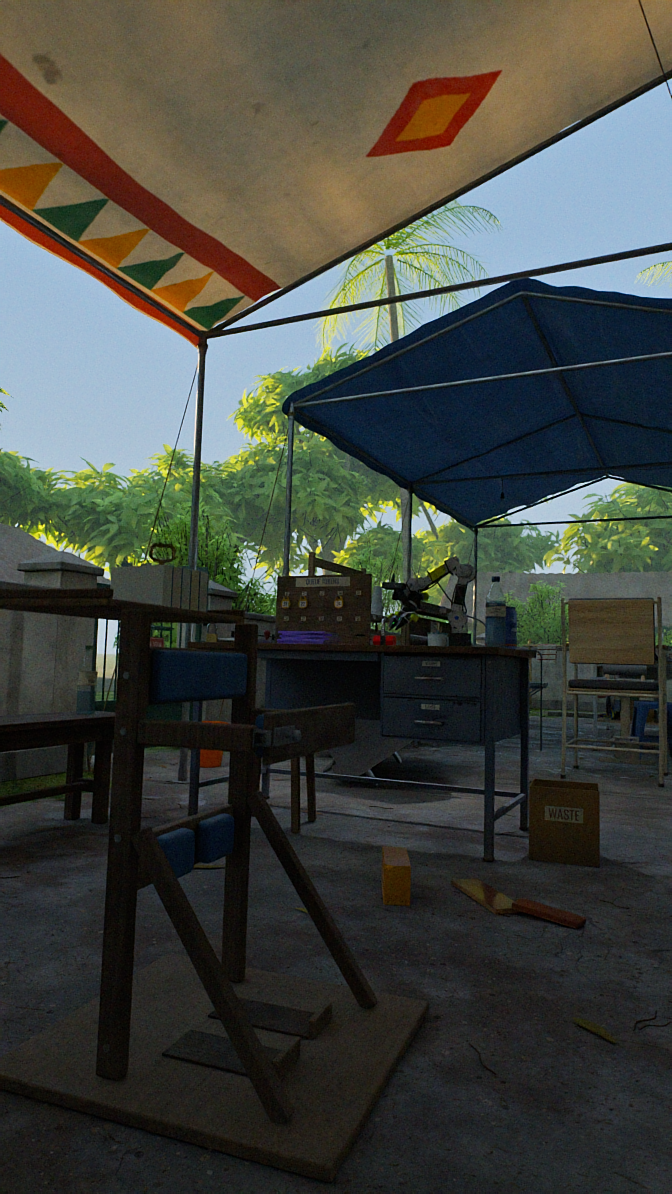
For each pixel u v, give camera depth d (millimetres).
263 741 1181
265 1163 1026
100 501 19875
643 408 6304
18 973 1627
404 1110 1167
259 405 26732
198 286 4109
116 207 3378
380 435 6422
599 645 4767
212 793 3888
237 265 4045
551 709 12788
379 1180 1006
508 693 3077
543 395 6594
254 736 1158
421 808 3645
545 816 2708
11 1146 1055
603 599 4752
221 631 5880
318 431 6120
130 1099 1134
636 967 1760
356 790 4110
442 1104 1186
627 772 5163
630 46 3272
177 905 1173
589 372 5926
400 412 6124
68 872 2396
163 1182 991
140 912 2039
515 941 1905
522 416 6864
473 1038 1399
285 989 1530
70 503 20108
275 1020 1386
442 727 2792
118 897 1209
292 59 2804
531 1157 1063
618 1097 1219
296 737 1205
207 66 2742
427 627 8035
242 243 3841
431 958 1778
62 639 4413
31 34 2547
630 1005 1558
